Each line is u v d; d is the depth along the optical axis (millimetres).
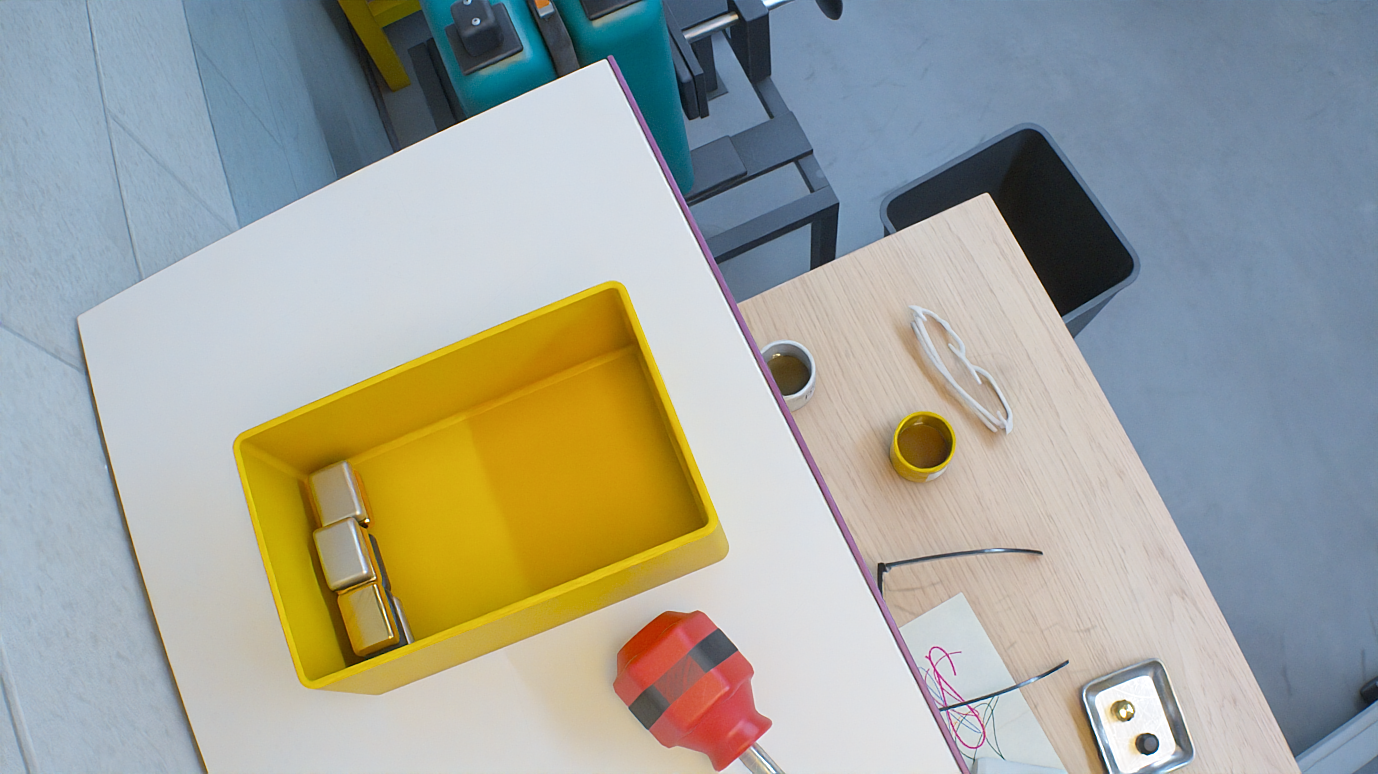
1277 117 2139
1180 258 2055
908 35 2196
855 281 1088
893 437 1001
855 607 455
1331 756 1586
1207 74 2167
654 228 503
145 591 467
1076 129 2133
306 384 485
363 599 428
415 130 2155
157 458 476
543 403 477
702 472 472
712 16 1713
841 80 2168
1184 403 1976
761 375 484
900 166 2114
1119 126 2134
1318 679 1830
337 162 1434
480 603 453
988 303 1080
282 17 1435
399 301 495
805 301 1083
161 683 443
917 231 1101
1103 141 2125
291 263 502
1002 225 1102
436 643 386
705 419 478
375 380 412
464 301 495
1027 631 992
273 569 394
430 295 496
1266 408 1970
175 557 463
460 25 1100
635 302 493
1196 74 2167
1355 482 1928
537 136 517
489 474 469
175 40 870
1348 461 1939
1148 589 1000
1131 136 2128
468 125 520
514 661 450
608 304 435
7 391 412
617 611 456
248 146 995
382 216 508
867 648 450
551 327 433
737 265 2062
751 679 447
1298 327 2013
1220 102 2149
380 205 509
